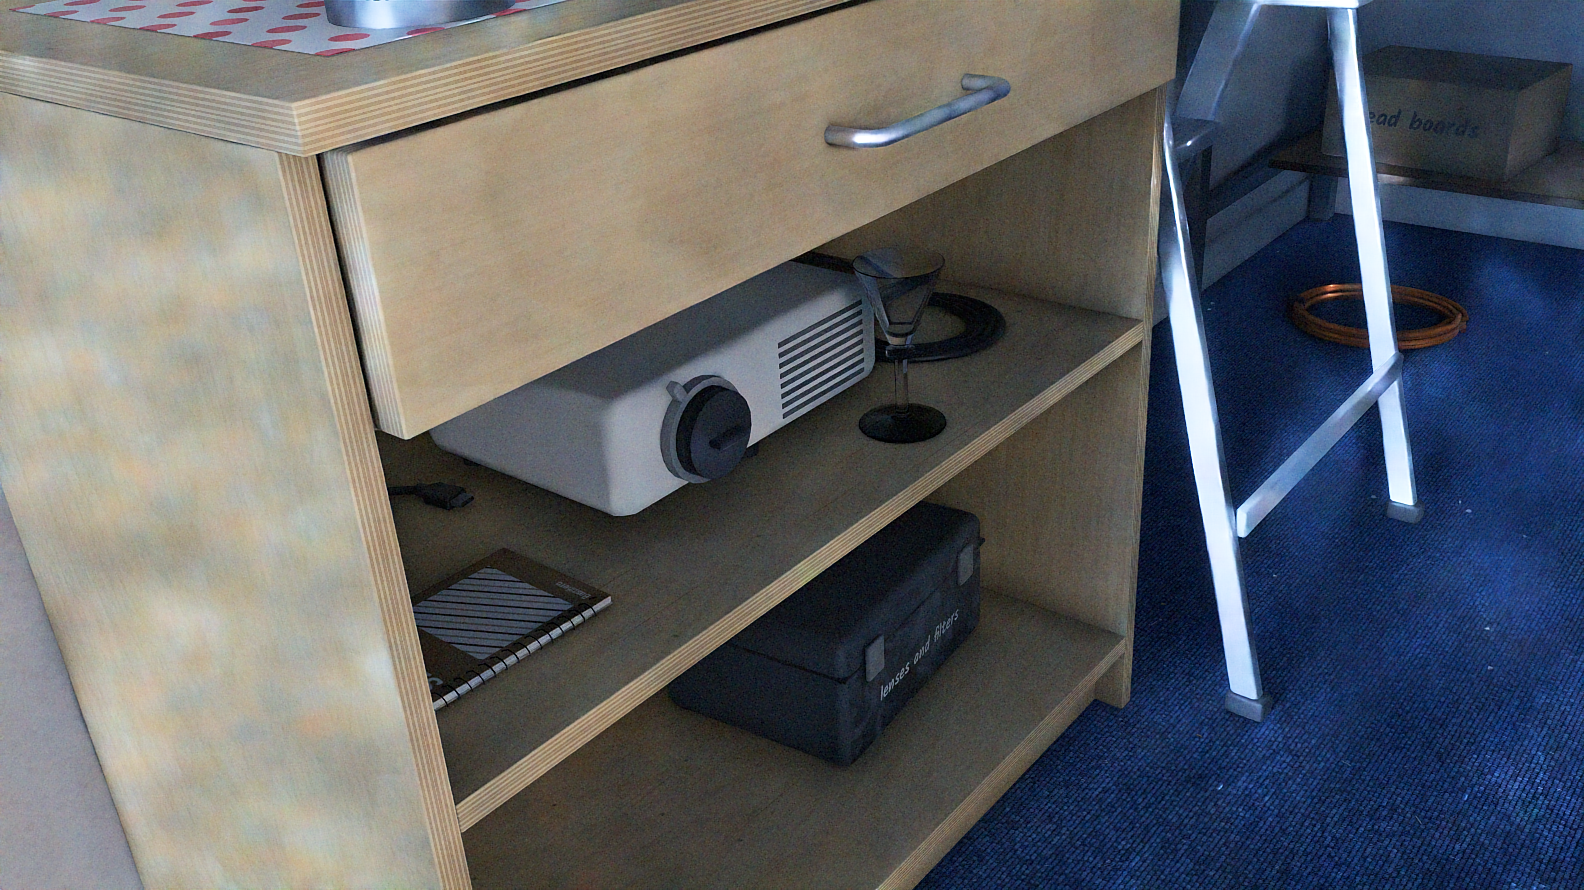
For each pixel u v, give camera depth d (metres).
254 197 0.577
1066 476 1.356
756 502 0.986
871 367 1.122
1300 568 1.637
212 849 0.934
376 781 0.726
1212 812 1.287
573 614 0.858
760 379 1.012
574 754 1.273
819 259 1.388
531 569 0.910
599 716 0.792
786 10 0.739
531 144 0.632
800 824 1.175
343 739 0.732
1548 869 1.202
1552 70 2.233
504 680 0.816
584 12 0.673
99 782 1.039
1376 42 2.582
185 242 0.630
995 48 0.911
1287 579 1.618
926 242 1.352
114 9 0.757
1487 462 1.833
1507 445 1.871
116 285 0.692
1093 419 1.310
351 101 0.553
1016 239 1.287
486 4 0.671
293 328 0.599
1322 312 2.305
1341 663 1.473
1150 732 1.392
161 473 0.746
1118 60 1.046
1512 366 2.084
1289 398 2.032
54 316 0.755
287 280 0.587
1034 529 1.406
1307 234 2.640
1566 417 1.932
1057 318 1.252
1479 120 2.186
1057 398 1.142
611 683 0.807
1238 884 1.207
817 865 1.132
